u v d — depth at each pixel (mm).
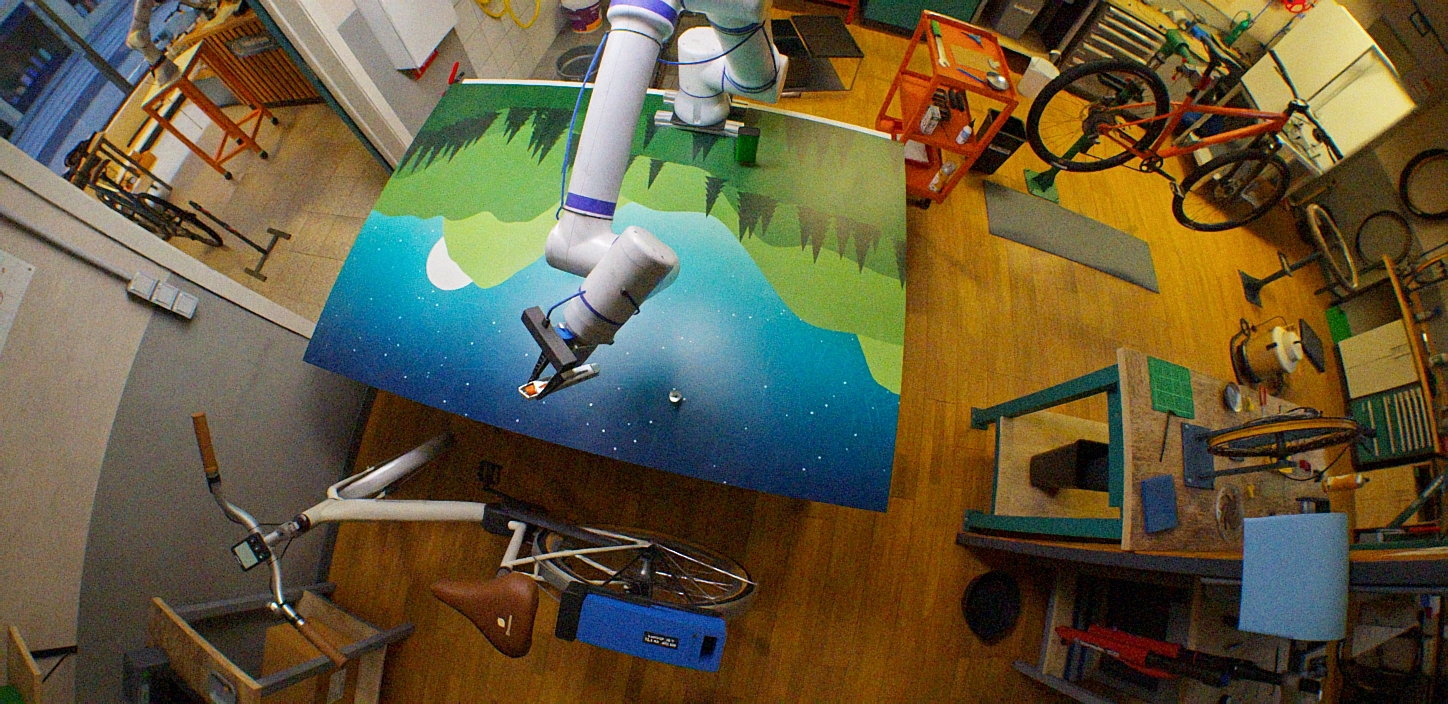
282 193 2280
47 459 440
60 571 429
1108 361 1911
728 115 1462
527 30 2318
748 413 1123
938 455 1770
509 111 1483
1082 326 1978
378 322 1201
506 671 1465
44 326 435
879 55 2640
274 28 1010
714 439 1101
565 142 1421
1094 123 1457
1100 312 2008
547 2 2410
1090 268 2103
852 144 1427
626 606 871
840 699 1439
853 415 1121
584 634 845
